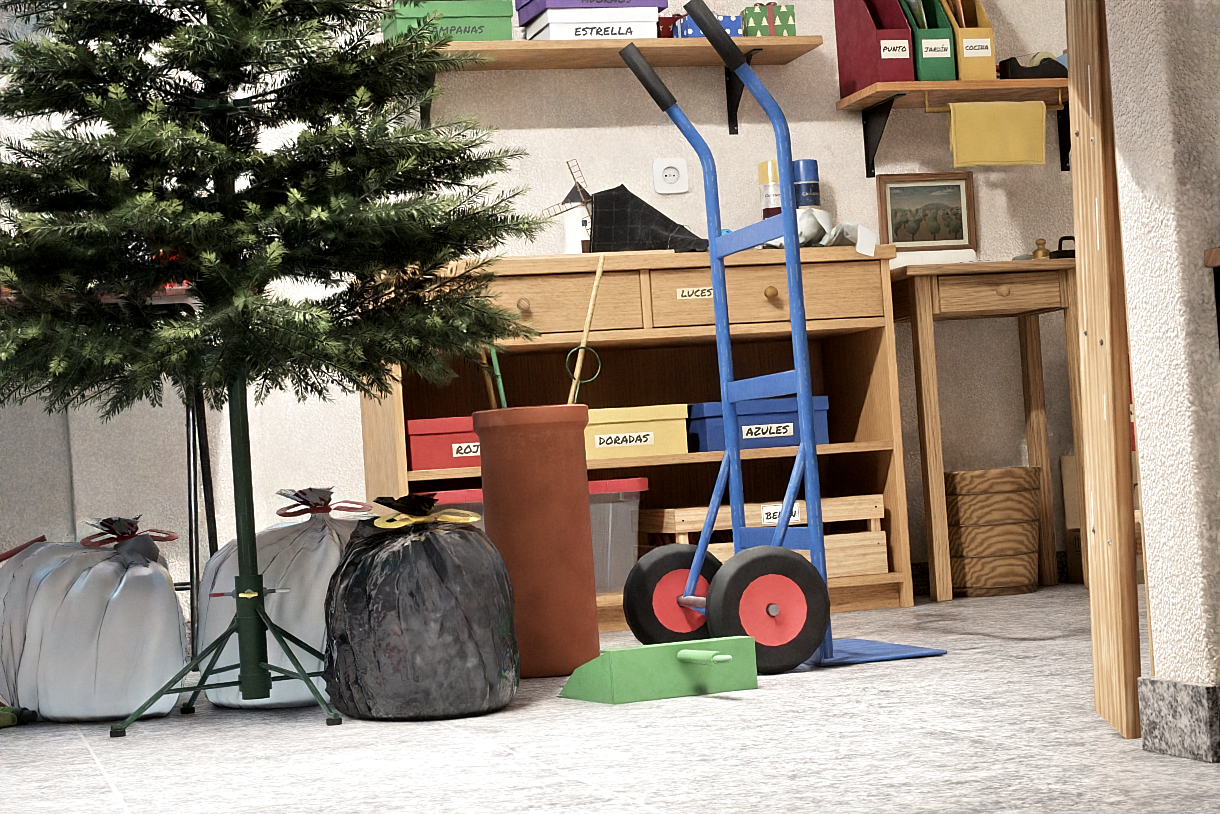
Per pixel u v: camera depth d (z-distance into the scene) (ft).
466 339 11.290
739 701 10.754
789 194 12.362
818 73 18.345
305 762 9.446
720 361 13.557
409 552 10.908
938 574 17.259
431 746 9.726
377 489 16.738
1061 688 10.360
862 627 15.080
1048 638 13.180
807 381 12.341
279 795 8.436
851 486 17.725
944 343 18.512
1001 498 17.399
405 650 10.740
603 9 17.104
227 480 16.870
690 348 17.901
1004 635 13.615
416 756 9.393
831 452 16.760
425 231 11.148
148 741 10.749
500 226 11.432
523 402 17.544
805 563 12.095
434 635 10.713
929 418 17.298
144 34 11.538
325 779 8.825
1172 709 7.849
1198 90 7.763
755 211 18.157
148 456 16.734
